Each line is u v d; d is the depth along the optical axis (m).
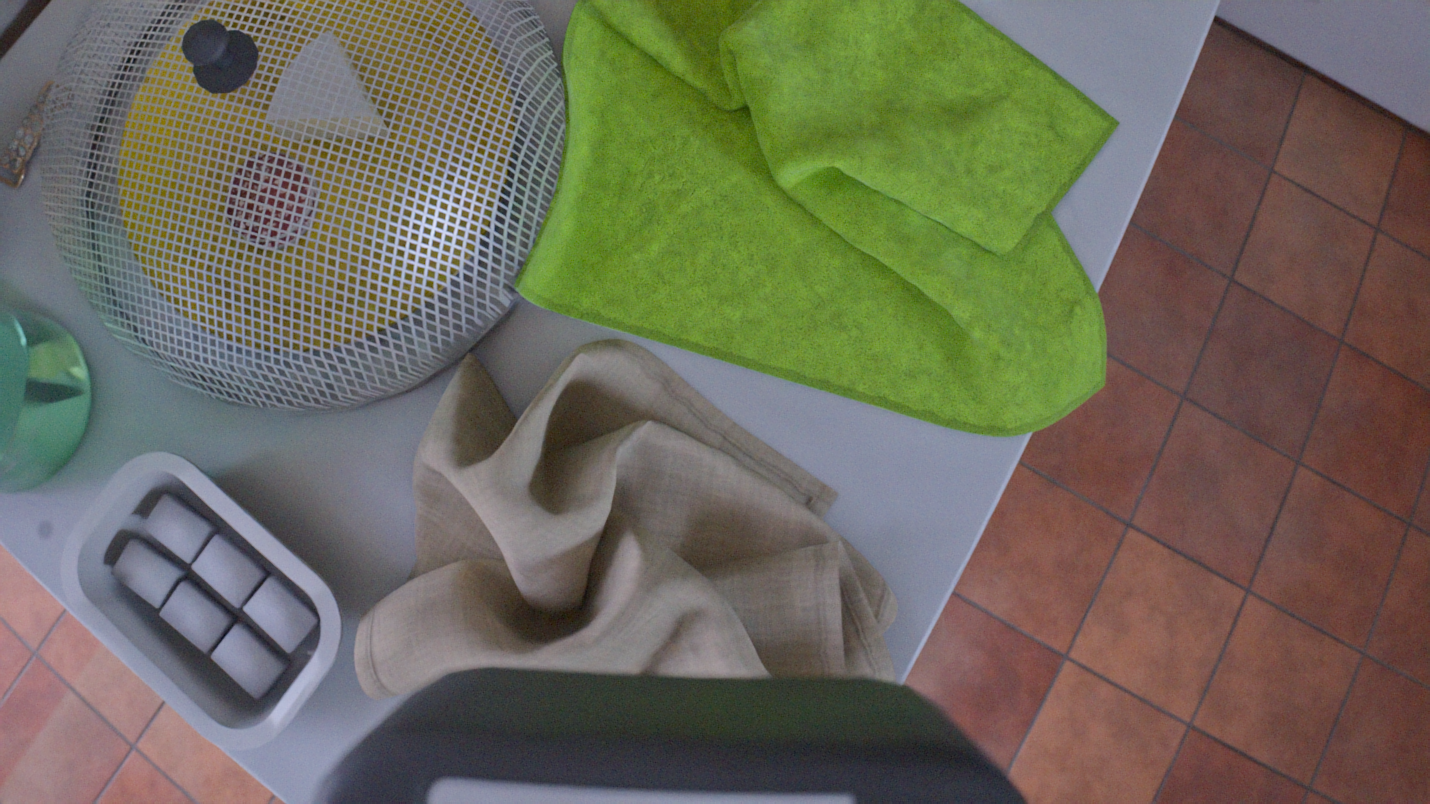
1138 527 1.045
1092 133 0.488
